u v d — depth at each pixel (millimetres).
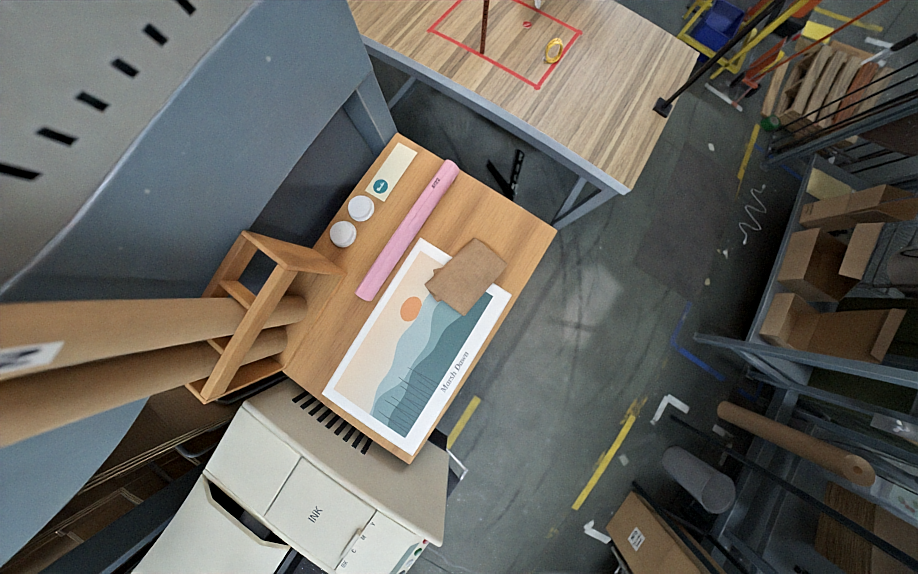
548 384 1237
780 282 1058
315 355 387
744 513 987
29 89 110
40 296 143
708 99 1454
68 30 109
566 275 1306
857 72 1390
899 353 929
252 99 201
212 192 215
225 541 300
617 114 615
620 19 659
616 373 1243
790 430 897
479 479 1177
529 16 656
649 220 1345
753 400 1215
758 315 1047
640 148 604
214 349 251
